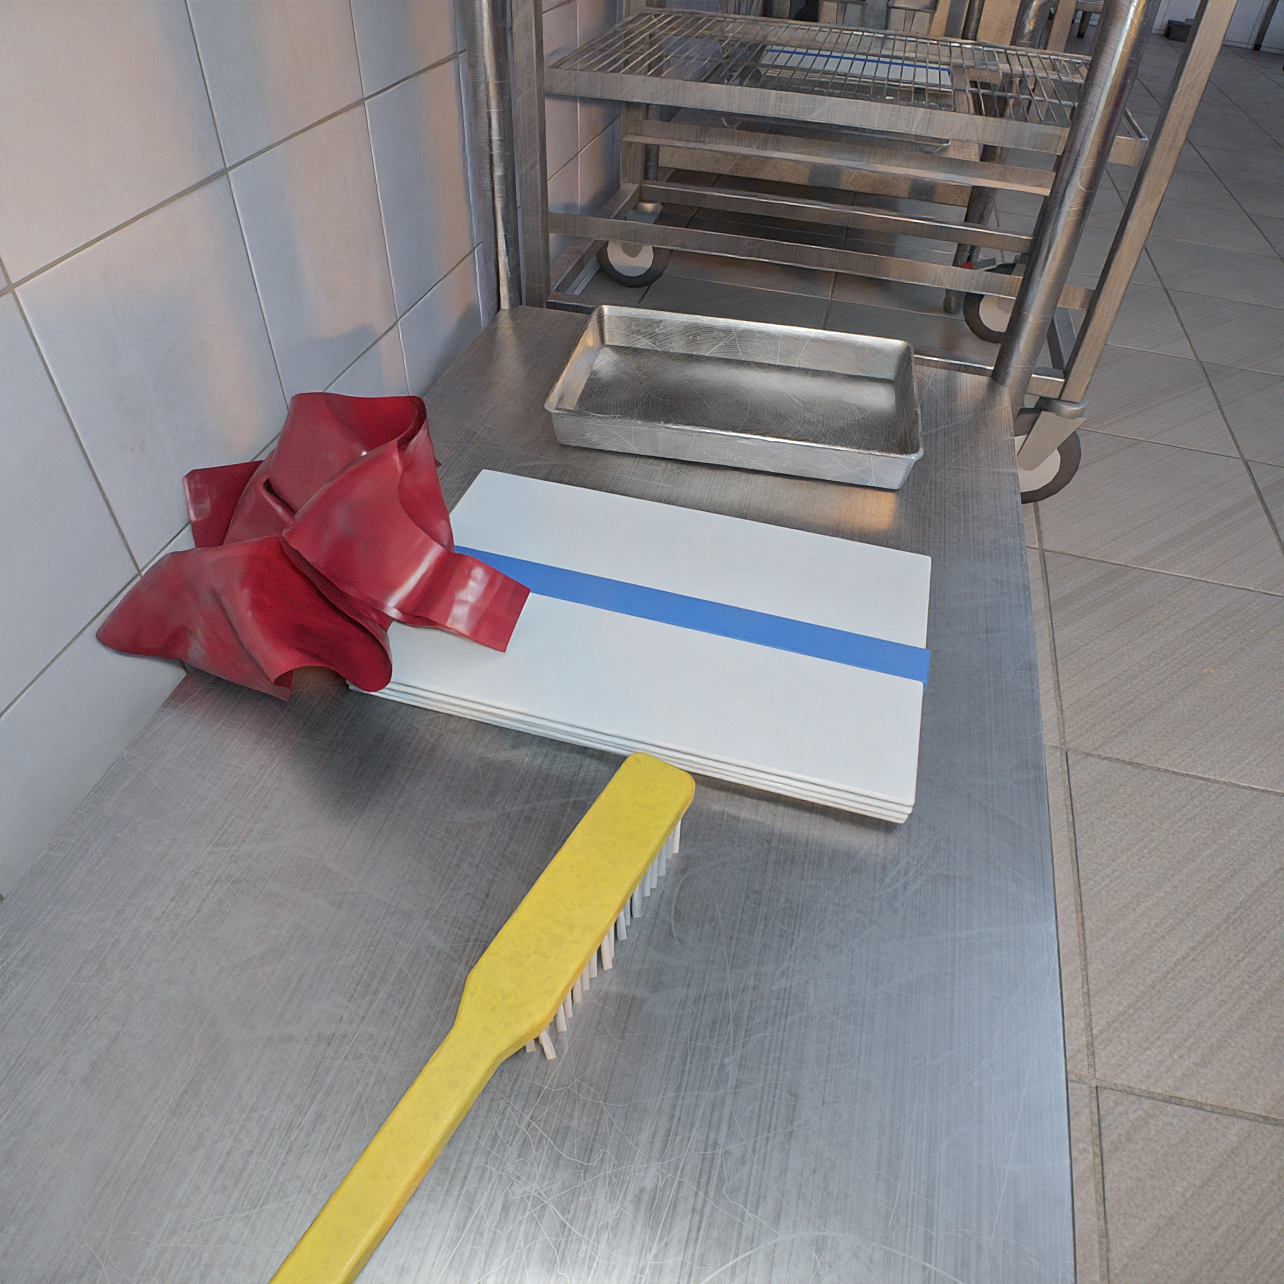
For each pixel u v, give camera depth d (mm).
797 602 574
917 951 432
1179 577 967
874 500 701
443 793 488
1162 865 700
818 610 570
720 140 1249
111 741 586
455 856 461
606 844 402
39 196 444
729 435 694
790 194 1824
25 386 463
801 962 426
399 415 544
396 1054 387
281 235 652
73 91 447
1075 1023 606
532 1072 385
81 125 458
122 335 523
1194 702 830
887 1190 355
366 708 530
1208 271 1643
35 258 450
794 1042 398
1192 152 2282
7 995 395
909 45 1108
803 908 447
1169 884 687
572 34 1142
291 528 459
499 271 896
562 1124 370
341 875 450
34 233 446
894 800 468
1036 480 1011
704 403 796
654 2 1222
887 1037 401
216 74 547
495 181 832
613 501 645
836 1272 333
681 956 426
